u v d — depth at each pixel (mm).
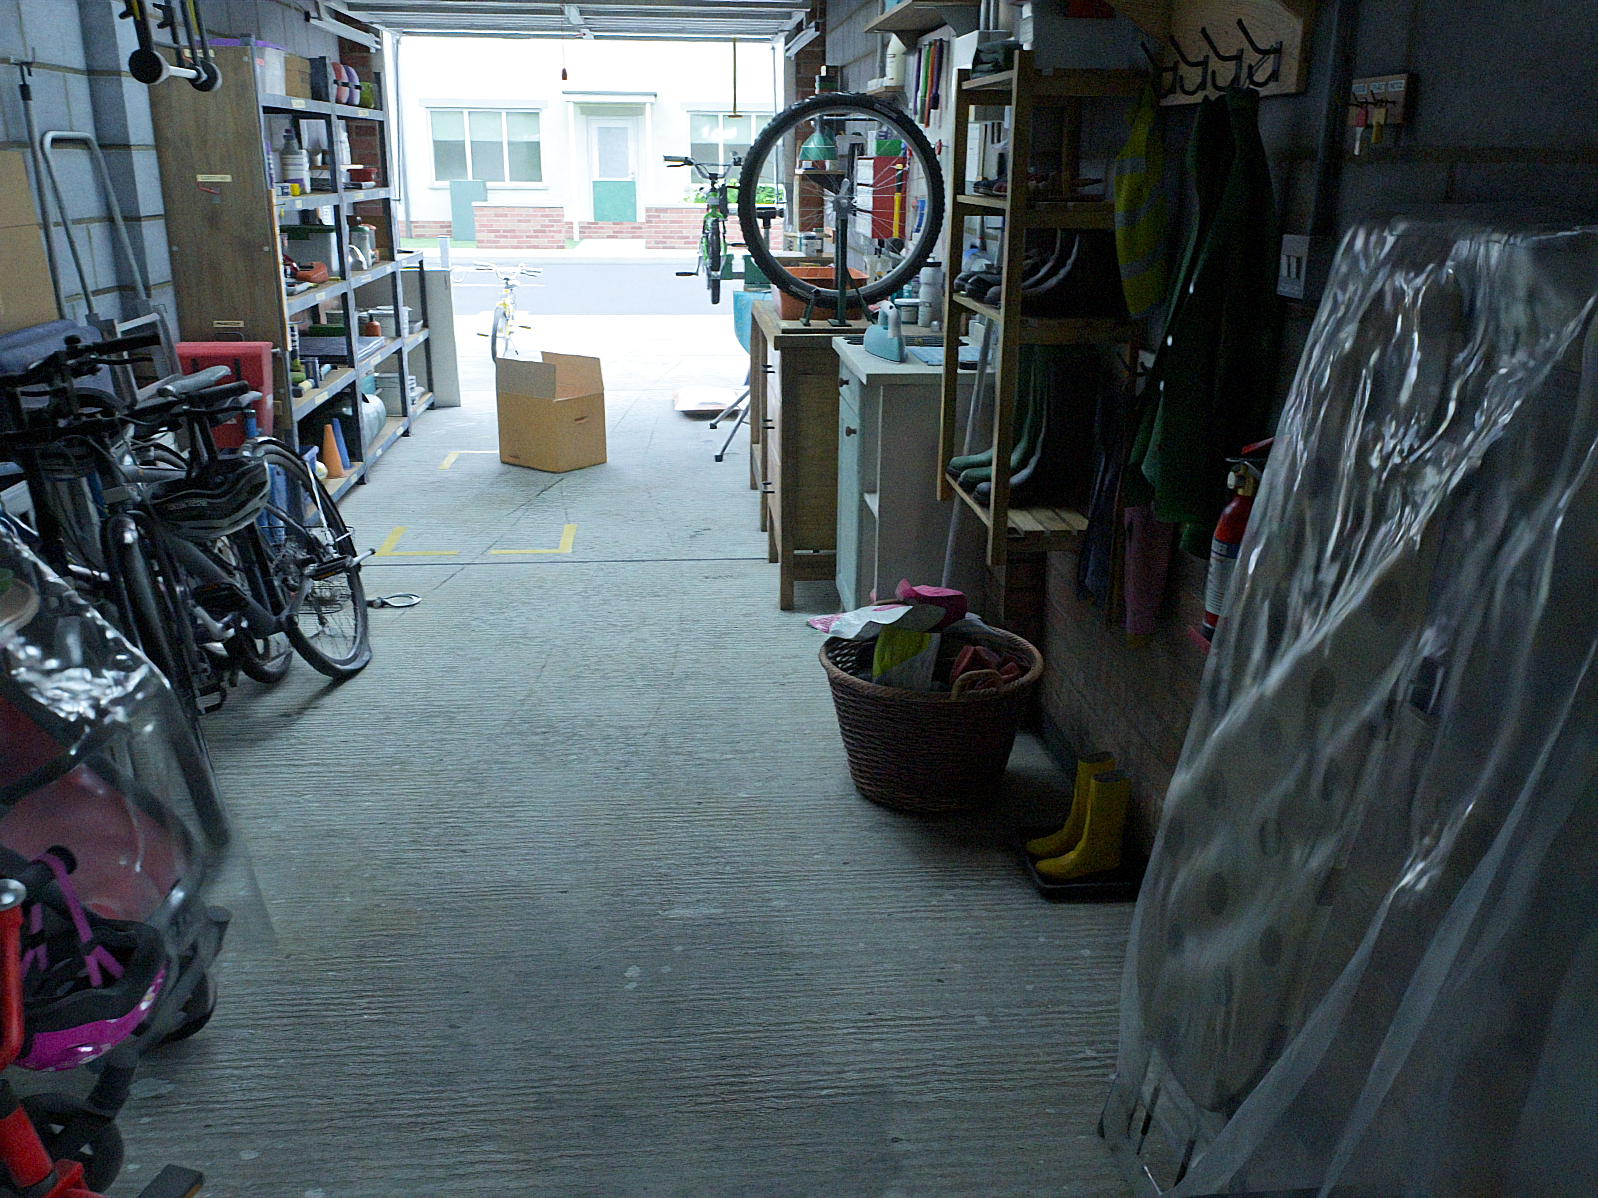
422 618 4376
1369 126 1819
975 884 2805
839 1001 2411
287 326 4880
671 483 6219
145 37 3728
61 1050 1606
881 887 2790
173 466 3976
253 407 4755
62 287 4034
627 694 3776
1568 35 1415
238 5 5902
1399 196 1748
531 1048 2275
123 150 4424
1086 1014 2382
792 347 4224
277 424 4960
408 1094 2161
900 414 3530
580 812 3095
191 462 3053
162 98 4591
